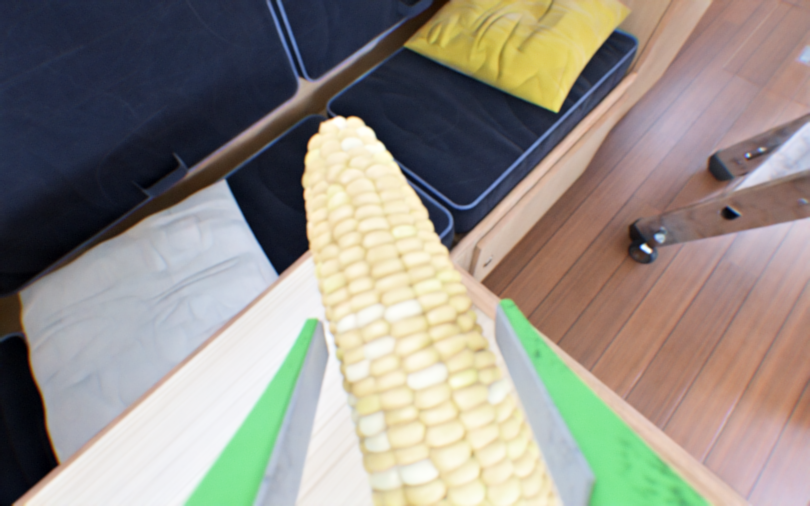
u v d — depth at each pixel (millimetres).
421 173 676
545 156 781
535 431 75
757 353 920
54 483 218
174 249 511
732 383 893
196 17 515
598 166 1189
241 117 668
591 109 835
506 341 92
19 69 417
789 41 1389
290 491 65
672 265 1031
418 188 664
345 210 99
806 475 806
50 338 464
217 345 249
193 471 217
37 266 574
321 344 96
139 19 468
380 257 93
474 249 765
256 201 659
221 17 539
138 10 462
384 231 97
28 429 517
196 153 649
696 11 929
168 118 573
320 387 92
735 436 845
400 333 87
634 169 1177
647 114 1272
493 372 93
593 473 54
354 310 93
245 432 65
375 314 90
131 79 502
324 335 101
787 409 863
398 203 102
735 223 788
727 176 1108
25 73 423
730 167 1089
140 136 558
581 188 1157
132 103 522
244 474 57
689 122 1247
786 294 979
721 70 1343
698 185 1139
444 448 80
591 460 55
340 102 761
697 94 1299
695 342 939
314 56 702
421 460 82
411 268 95
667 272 1023
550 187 872
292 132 734
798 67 1329
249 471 58
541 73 663
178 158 619
